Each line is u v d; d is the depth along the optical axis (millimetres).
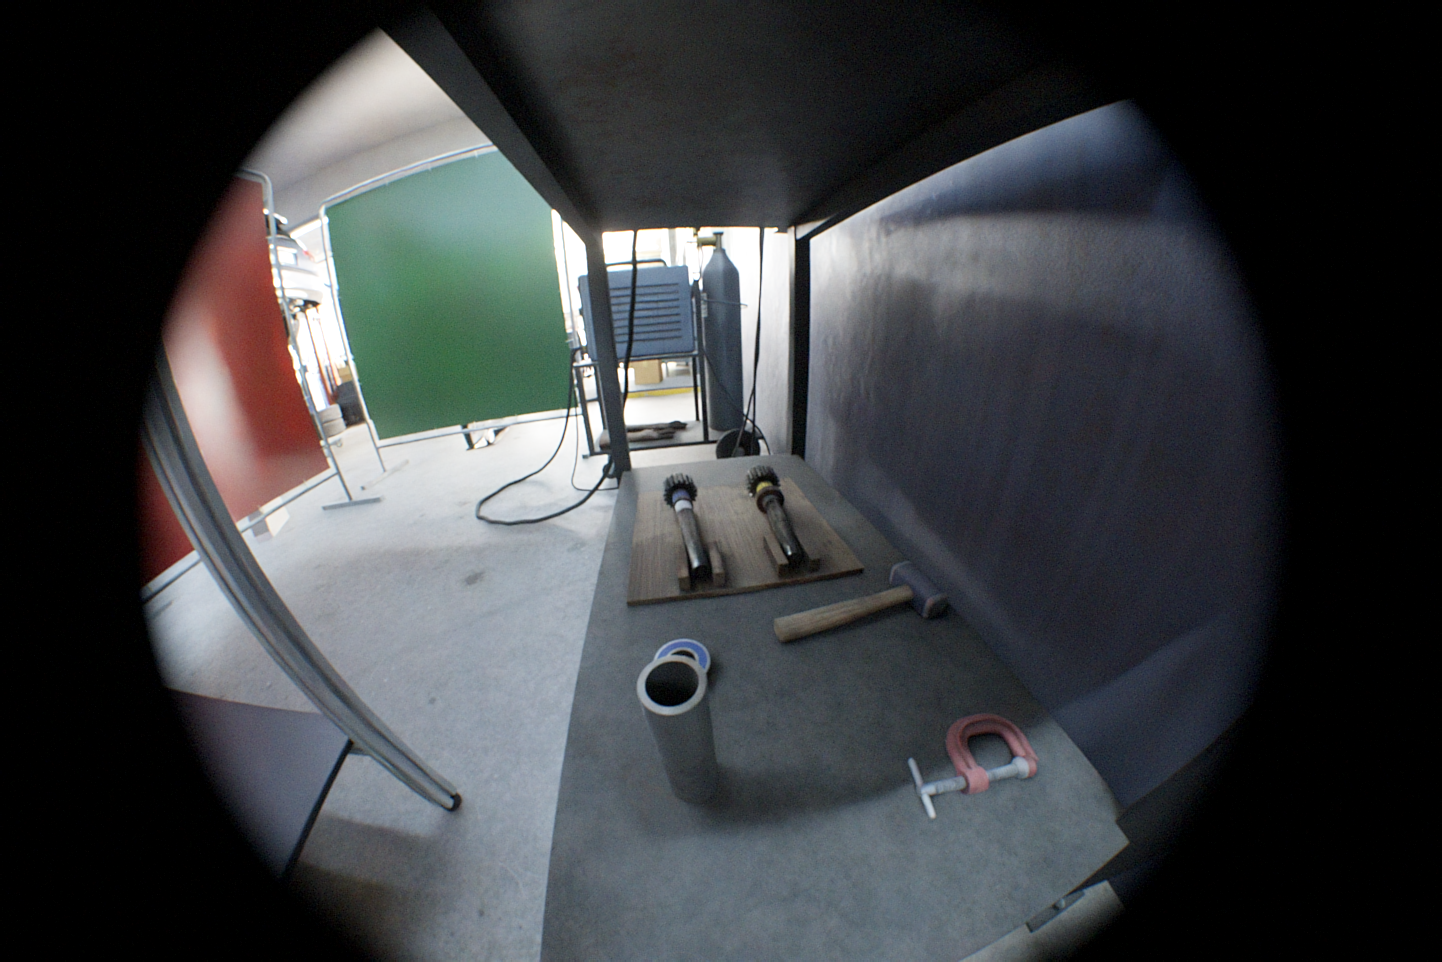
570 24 159
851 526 704
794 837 241
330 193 3365
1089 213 238
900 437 719
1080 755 241
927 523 658
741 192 596
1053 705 363
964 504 551
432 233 1350
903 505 736
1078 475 335
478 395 1787
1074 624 344
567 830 247
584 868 218
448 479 1701
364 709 286
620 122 327
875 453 828
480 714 541
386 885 258
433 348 1621
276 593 211
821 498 824
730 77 255
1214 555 179
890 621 465
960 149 291
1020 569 437
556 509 1299
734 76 253
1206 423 179
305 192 3189
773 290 1389
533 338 1709
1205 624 182
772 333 1493
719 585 547
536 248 1504
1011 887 164
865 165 450
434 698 559
